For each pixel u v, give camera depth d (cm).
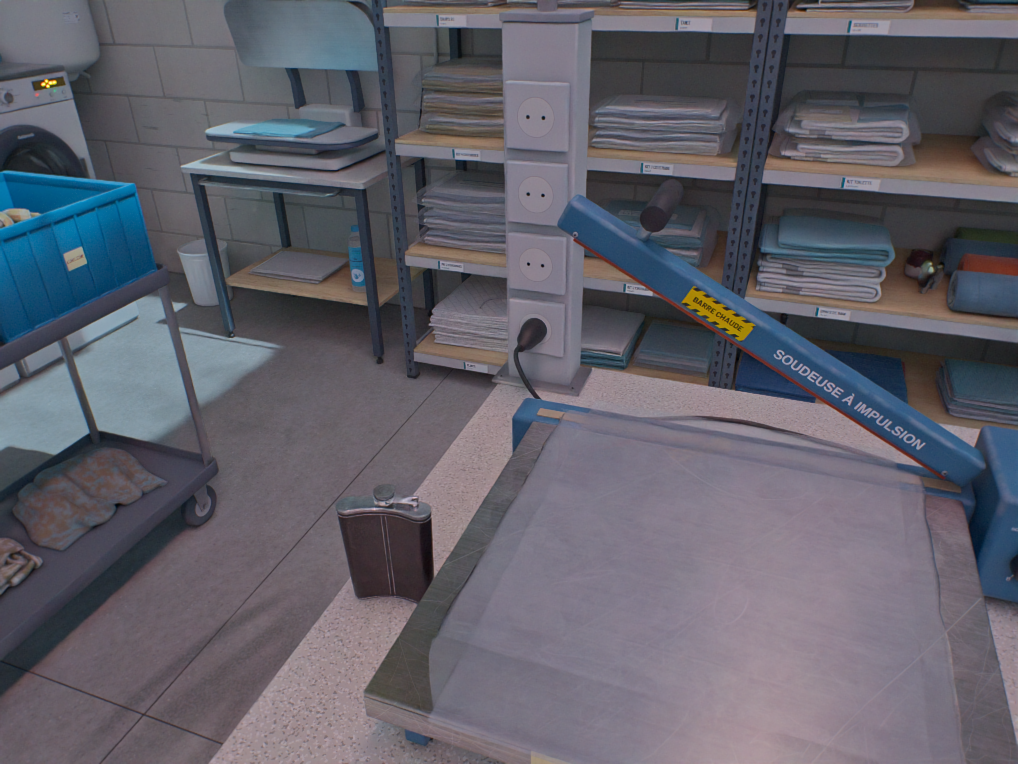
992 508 73.6
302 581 206.2
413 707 58.0
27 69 290.5
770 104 211.4
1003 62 239.0
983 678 59.5
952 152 229.7
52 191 189.8
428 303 349.7
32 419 280.2
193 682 178.2
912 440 77.8
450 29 288.7
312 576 207.8
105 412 283.8
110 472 214.0
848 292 231.9
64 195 189.0
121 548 192.4
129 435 270.0
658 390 115.5
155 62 348.5
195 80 345.5
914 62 247.1
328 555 214.9
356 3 281.7
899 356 285.5
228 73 337.9
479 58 295.9
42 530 196.9
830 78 257.6
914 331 287.3
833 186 215.9
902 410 77.4
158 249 402.9
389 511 73.3
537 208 102.8
